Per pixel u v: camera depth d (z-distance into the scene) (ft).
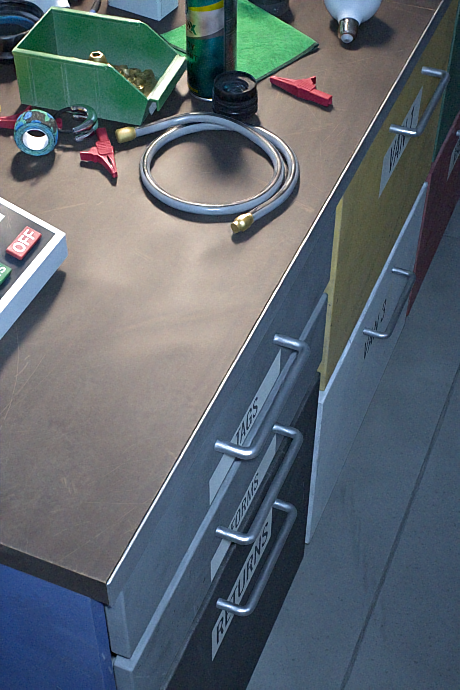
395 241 5.741
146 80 4.387
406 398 7.184
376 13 4.870
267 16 4.734
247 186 3.950
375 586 6.159
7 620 3.185
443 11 5.042
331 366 4.986
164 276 3.597
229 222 3.801
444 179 6.943
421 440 6.927
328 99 4.295
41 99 4.280
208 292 3.541
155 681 3.551
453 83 6.117
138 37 4.359
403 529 6.439
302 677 5.760
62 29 4.445
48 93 4.248
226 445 3.410
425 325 7.680
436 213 7.047
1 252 3.416
